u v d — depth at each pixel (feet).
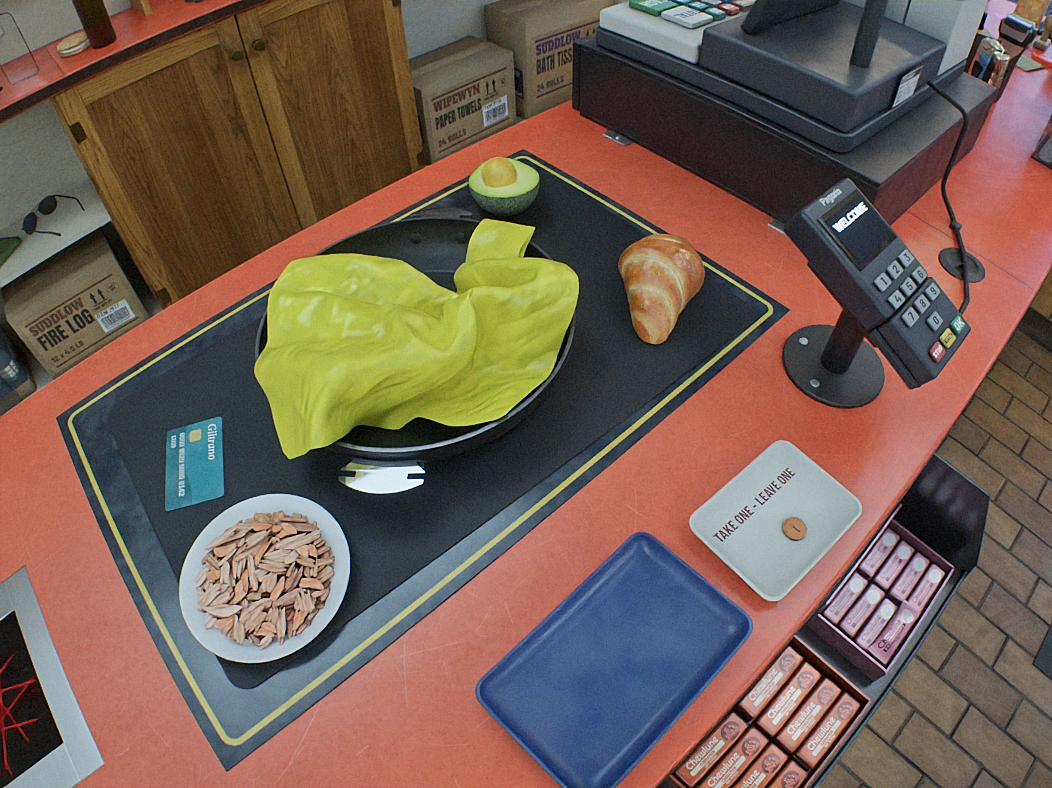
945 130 2.170
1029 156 2.743
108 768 1.224
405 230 2.110
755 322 2.016
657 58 2.333
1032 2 3.632
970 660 4.148
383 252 2.125
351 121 5.914
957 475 2.132
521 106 7.702
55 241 4.681
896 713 3.971
